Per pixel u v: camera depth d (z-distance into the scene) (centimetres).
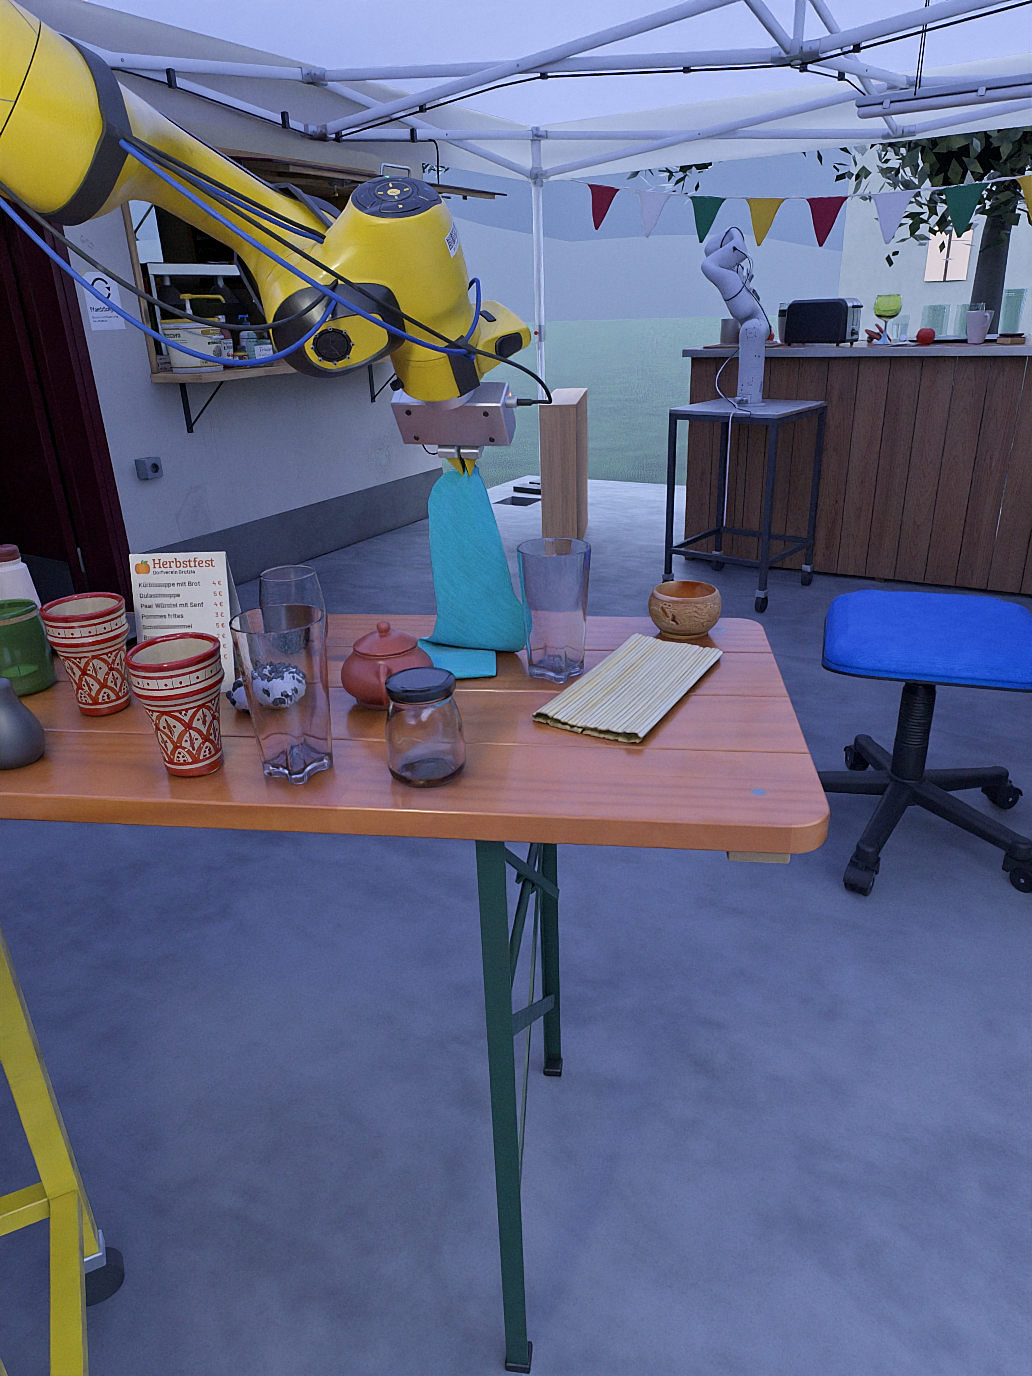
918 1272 113.2
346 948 174.7
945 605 193.6
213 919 184.6
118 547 355.7
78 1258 97.7
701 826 70.6
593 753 81.8
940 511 359.0
